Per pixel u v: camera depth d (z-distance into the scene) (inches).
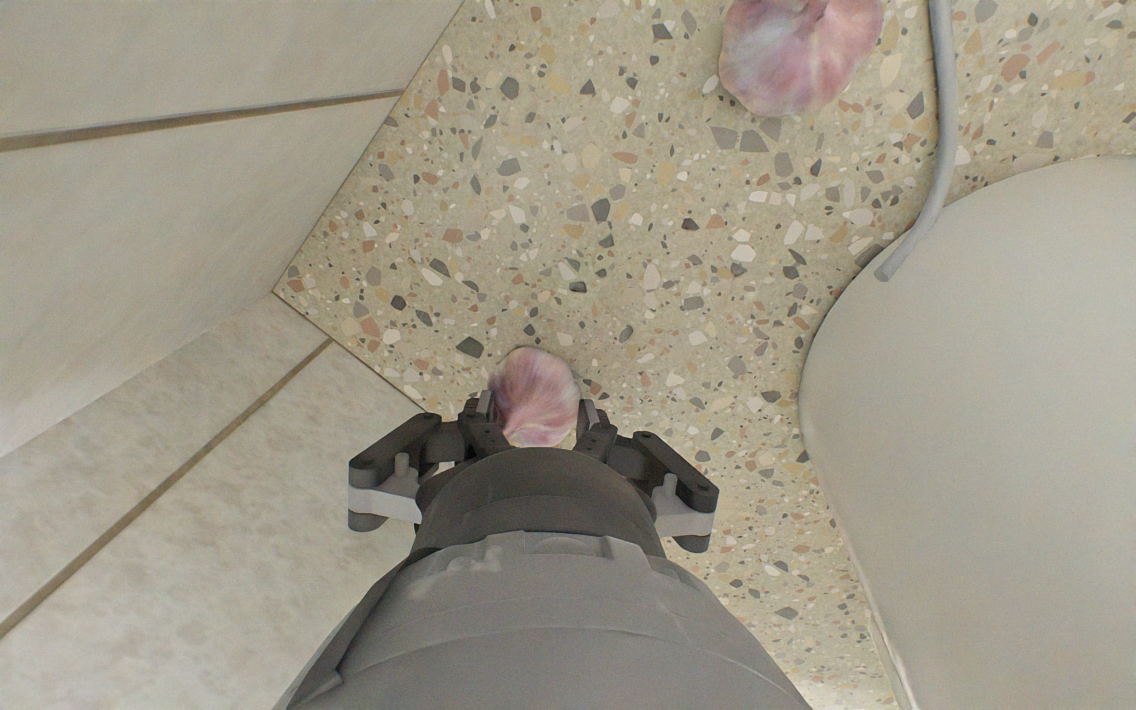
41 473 7.28
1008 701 4.95
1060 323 6.13
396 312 12.12
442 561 3.67
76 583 6.85
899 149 9.31
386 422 12.21
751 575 14.79
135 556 7.45
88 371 7.38
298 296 12.23
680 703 2.34
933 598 6.16
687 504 7.79
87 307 6.15
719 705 2.42
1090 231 6.87
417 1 7.52
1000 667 5.09
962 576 5.78
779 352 11.45
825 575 14.45
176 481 8.40
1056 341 6.02
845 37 7.33
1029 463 5.51
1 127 3.60
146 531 7.72
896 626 7.05
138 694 6.62
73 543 7.07
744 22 7.61
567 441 13.31
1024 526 5.28
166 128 5.02
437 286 11.68
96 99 4.09
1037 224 7.57
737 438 12.65
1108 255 6.39
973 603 5.55
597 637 2.62
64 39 3.52
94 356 7.20
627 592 3.09
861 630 15.33
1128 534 4.49
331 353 12.33
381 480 7.36
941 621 5.97
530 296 11.52
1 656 6.03
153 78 4.42
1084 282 6.29
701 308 11.18
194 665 7.17
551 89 9.52
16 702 5.91
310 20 5.69
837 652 15.91
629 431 12.93
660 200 10.22
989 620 5.32
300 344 11.85
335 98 7.60
